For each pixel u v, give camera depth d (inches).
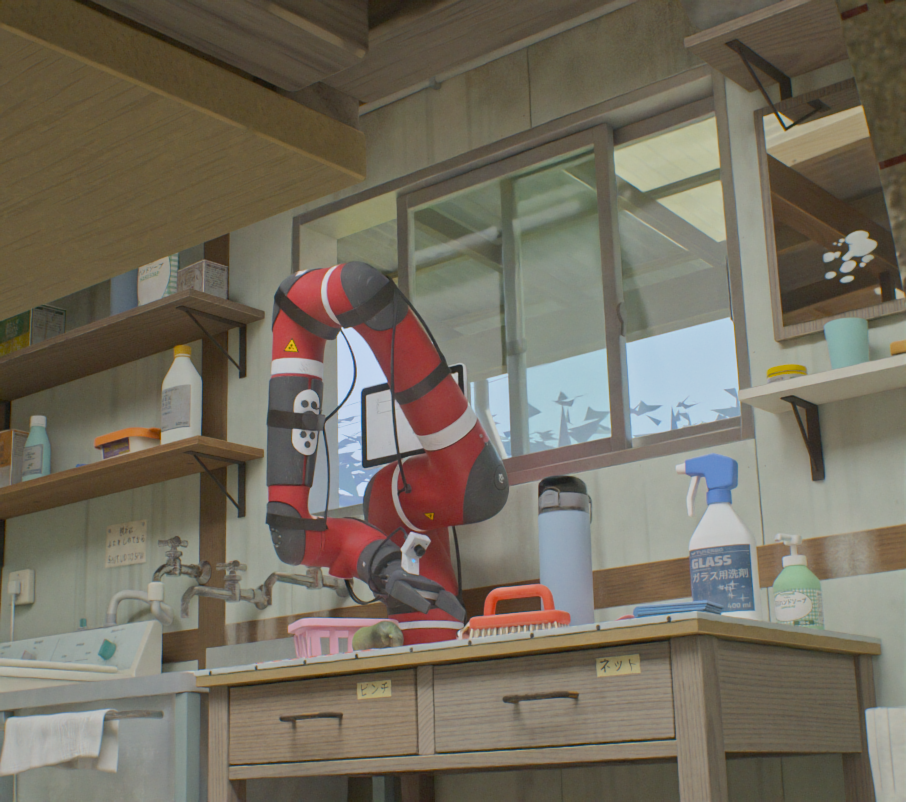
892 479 91.93
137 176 10.86
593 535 105.43
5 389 150.57
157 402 139.47
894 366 87.99
